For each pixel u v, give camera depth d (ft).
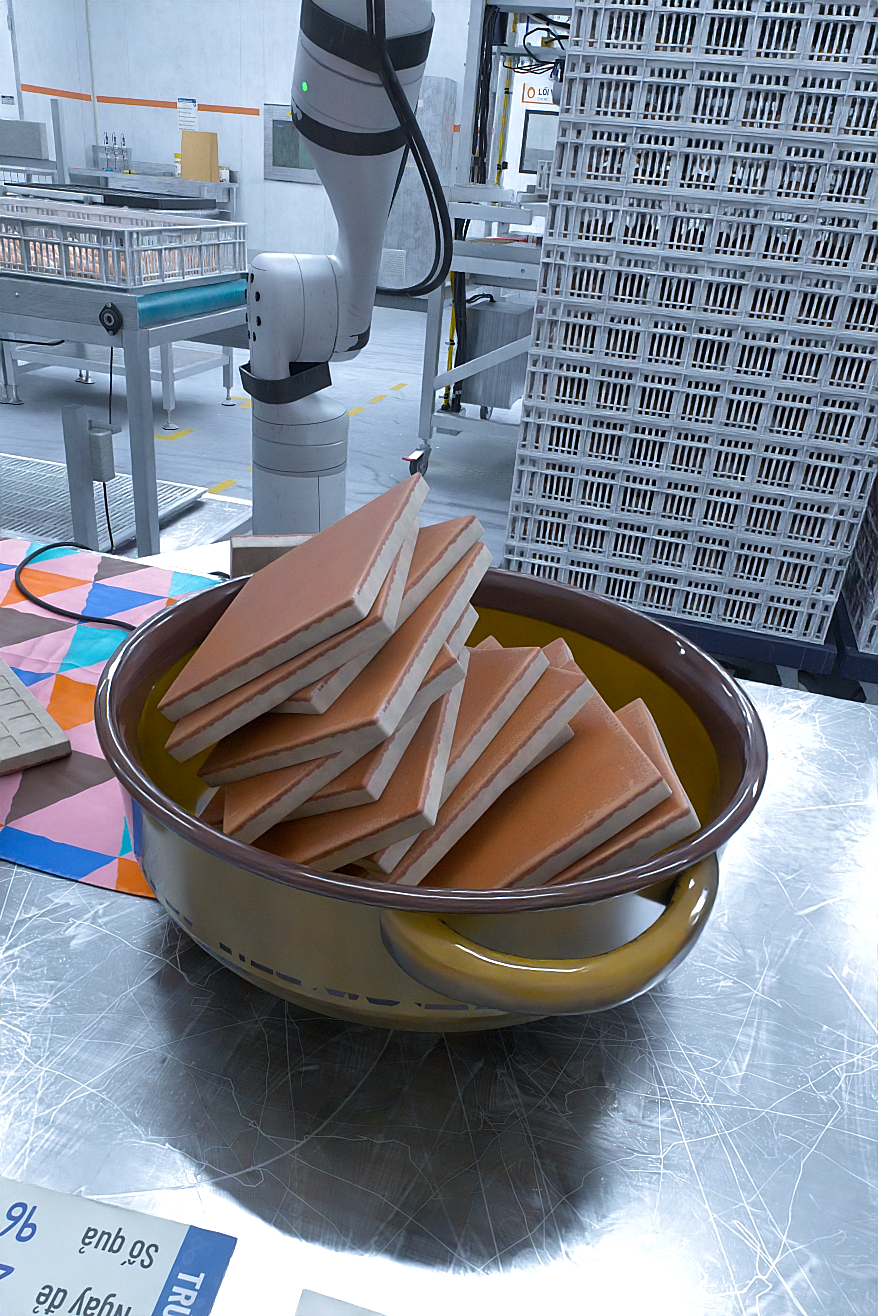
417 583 1.109
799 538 7.033
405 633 1.070
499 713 1.080
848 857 1.405
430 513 11.547
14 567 2.083
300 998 0.947
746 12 5.763
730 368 6.641
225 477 12.149
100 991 1.068
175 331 6.897
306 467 2.849
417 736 1.061
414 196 26.549
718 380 6.714
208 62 27.864
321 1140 0.928
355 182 2.320
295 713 1.093
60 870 1.235
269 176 28.682
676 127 6.109
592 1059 1.041
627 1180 0.917
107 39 28.381
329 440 2.846
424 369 12.200
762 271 6.340
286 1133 0.932
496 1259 0.840
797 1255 0.866
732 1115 0.992
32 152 14.696
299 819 1.087
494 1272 0.830
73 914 1.171
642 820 0.956
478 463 13.737
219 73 27.910
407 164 26.239
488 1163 0.921
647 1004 1.118
